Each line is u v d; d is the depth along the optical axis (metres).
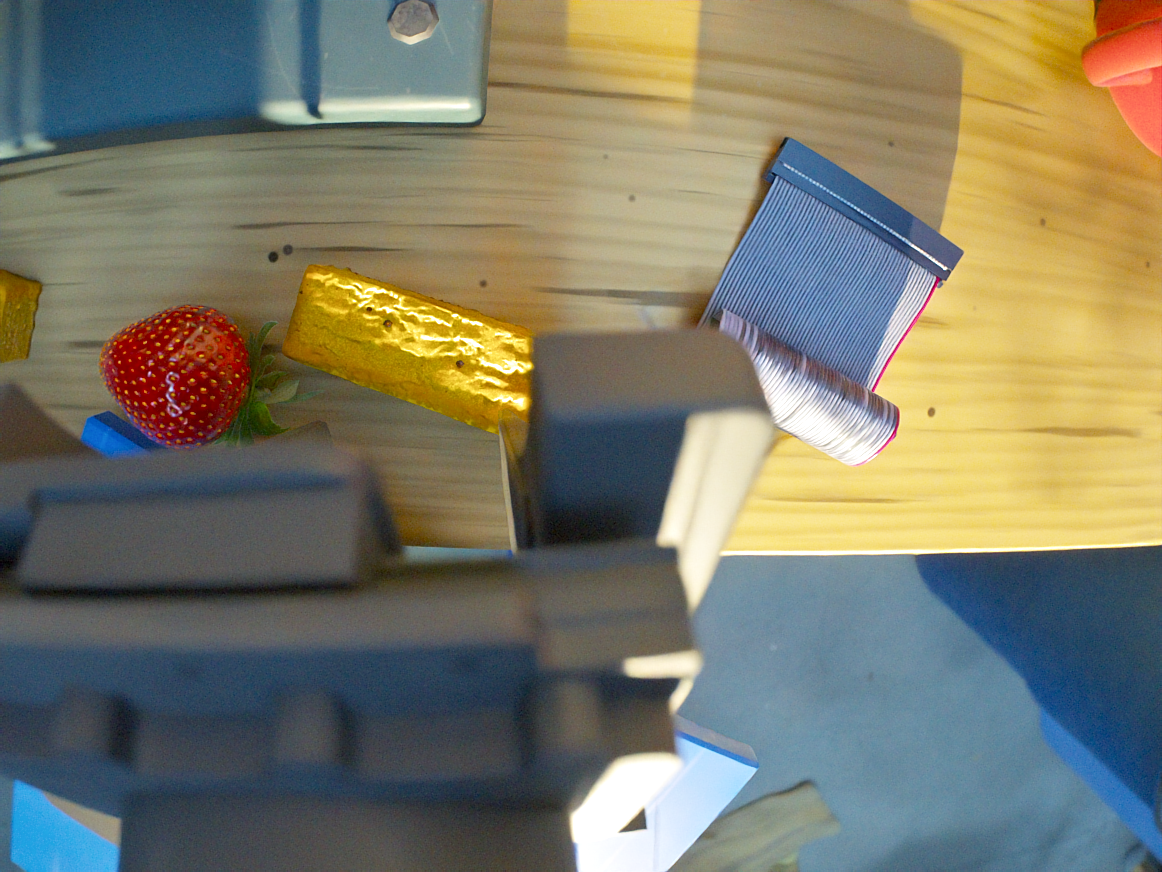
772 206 0.187
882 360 0.206
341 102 0.158
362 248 0.191
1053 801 1.396
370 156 0.185
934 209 0.197
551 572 0.052
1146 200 0.198
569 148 0.188
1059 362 0.212
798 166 0.182
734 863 1.304
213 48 0.150
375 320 0.178
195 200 0.184
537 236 0.194
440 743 0.051
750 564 1.161
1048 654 0.736
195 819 0.051
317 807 0.053
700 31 0.181
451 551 0.368
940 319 0.206
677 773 0.203
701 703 1.225
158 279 0.189
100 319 0.190
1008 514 0.224
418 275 0.194
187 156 0.180
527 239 0.194
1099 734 0.632
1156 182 0.197
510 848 0.059
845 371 0.207
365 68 0.155
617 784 0.060
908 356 0.208
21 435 0.055
